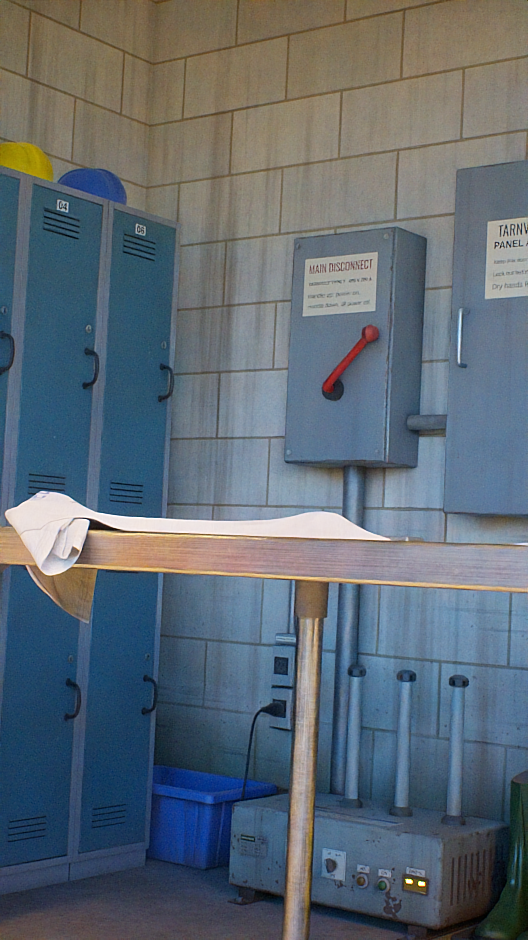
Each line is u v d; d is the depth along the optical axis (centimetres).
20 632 370.9
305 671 206.8
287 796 390.3
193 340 459.2
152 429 410.6
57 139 444.5
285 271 439.7
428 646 400.1
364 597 413.7
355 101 429.2
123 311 401.2
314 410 408.0
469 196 384.1
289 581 429.7
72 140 449.6
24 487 372.1
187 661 450.4
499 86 400.7
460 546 119.2
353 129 428.9
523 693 382.0
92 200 391.7
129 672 403.0
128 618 402.7
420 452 406.5
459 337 377.9
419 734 399.6
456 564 119.2
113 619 397.9
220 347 452.5
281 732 427.2
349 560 125.5
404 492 408.6
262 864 369.8
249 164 451.3
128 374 402.8
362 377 399.3
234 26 459.4
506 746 383.7
